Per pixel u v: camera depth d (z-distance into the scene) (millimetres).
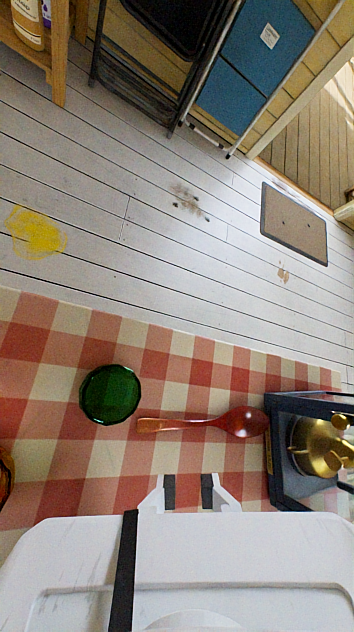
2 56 1027
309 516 153
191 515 155
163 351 311
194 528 146
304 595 117
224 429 322
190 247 1311
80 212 1056
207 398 329
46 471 232
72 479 240
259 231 1614
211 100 1307
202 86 1263
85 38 1204
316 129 2261
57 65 959
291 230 1772
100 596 118
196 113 1483
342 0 1012
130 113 1282
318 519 151
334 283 1941
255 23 1067
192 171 1420
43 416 238
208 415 325
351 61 2955
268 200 1704
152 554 132
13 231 921
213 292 1330
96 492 248
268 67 1182
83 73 1192
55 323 258
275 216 1710
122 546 133
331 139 2375
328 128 2383
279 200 1767
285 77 1214
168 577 122
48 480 232
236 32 1091
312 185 2053
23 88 1042
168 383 306
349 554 131
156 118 1315
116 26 1188
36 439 233
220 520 150
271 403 356
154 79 1357
